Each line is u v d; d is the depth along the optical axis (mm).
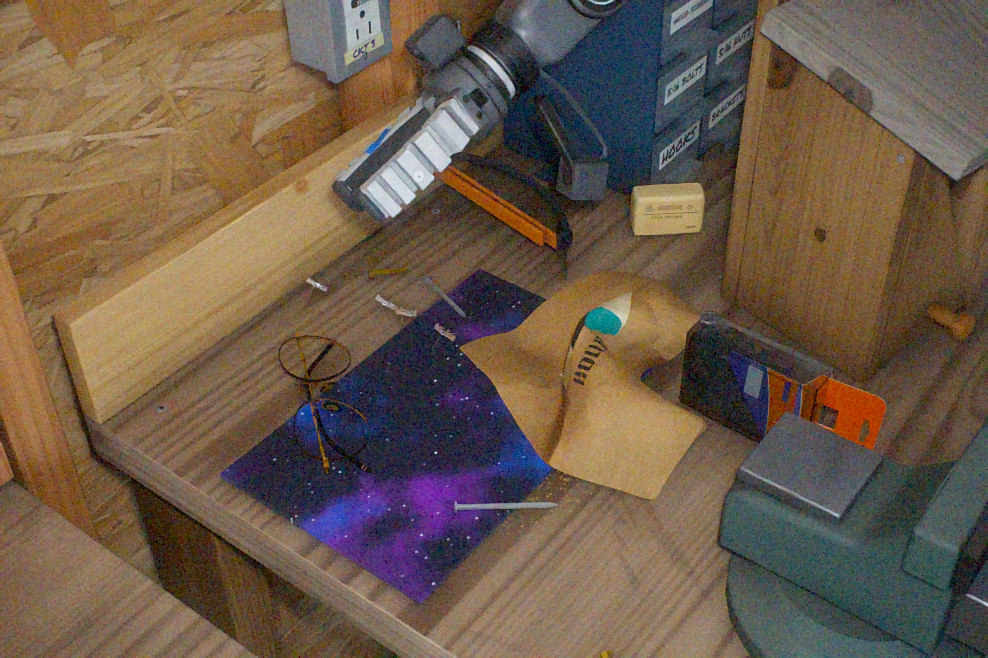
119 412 857
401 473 803
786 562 686
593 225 1018
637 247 994
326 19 835
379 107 1052
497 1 1214
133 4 870
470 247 997
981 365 882
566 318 892
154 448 830
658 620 719
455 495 788
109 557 760
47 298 910
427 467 807
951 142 712
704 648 704
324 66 866
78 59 851
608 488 797
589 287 900
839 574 664
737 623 707
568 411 787
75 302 807
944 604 630
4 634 718
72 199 893
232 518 792
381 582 742
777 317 906
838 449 690
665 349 835
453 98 704
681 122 1075
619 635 712
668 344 832
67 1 827
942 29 782
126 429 844
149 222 961
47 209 879
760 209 872
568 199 1047
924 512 604
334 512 779
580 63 1004
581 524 775
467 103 708
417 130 704
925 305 877
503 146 1112
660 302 833
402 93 1025
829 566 666
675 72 1052
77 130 873
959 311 928
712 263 977
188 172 973
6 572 752
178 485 817
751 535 692
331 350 903
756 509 678
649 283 854
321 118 1075
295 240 936
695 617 720
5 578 749
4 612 730
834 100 781
